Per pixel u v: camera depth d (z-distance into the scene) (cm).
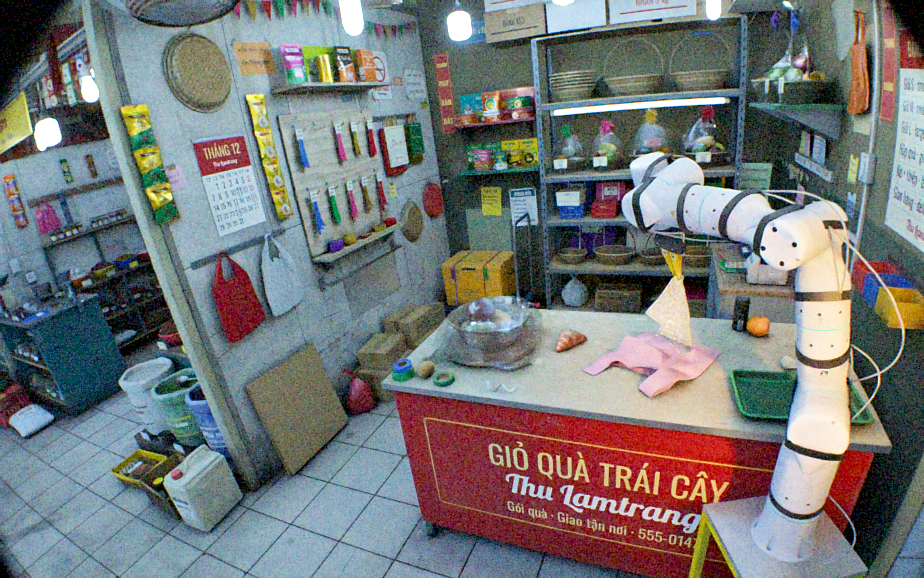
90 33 144.4
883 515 119.6
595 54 314.7
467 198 401.5
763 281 216.8
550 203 375.1
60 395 336.3
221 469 219.1
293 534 208.4
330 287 281.8
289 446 243.1
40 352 324.5
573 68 324.5
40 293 355.3
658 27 272.2
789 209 82.7
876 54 129.6
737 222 88.8
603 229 360.5
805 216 79.7
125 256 426.8
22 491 247.3
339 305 290.6
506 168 358.8
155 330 483.2
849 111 156.0
